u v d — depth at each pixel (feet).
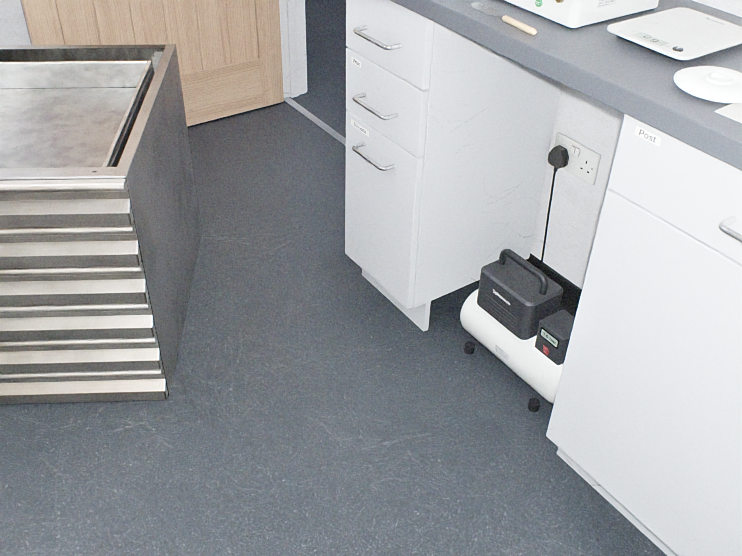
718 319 3.823
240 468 5.520
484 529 5.165
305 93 10.643
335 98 10.536
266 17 9.535
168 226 6.164
